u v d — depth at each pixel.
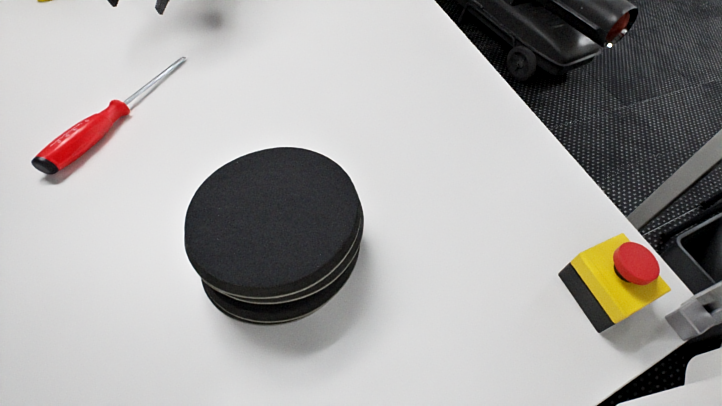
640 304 0.348
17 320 0.311
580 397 0.337
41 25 0.556
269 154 0.366
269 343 0.328
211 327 0.329
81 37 0.552
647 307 0.406
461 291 0.385
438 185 0.472
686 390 0.259
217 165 0.441
